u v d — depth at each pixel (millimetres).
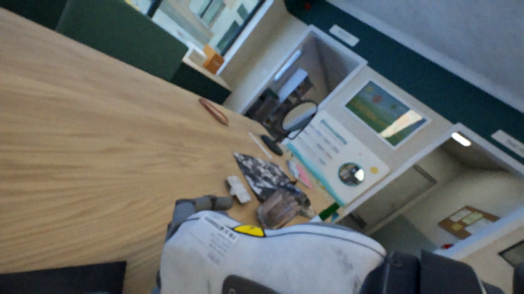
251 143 655
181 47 811
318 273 58
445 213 2940
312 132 2679
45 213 139
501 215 2164
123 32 630
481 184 2904
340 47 2627
